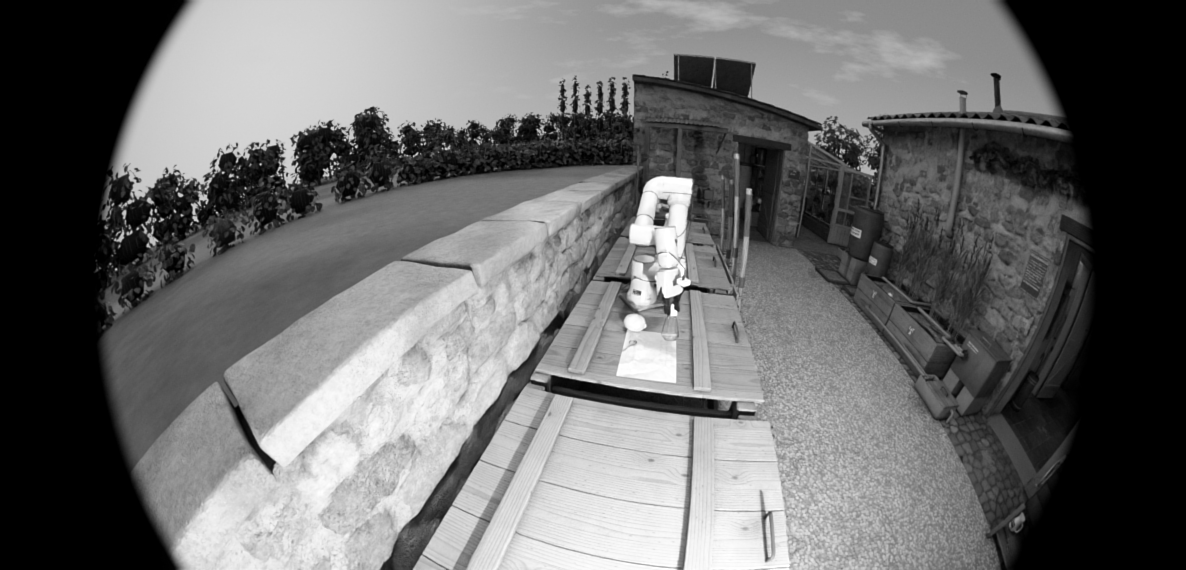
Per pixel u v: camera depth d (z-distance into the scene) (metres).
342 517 0.321
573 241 1.650
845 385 1.944
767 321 2.948
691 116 4.888
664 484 0.633
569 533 0.519
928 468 0.964
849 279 3.833
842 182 5.244
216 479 0.104
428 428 0.620
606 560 0.459
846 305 3.214
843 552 0.790
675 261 1.037
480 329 0.872
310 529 0.248
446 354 0.677
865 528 0.854
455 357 0.740
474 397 0.833
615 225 2.855
